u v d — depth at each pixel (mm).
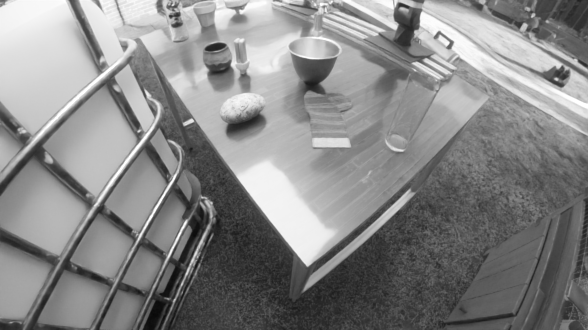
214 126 505
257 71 642
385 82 620
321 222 373
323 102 528
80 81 364
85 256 454
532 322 403
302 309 977
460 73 2315
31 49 257
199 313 953
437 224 1211
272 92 578
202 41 796
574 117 2113
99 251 499
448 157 1514
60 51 305
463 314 743
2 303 253
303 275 458
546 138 1705
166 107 1832
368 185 414
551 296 412
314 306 984
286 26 869
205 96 573
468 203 1282
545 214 1195
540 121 1868
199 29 882
